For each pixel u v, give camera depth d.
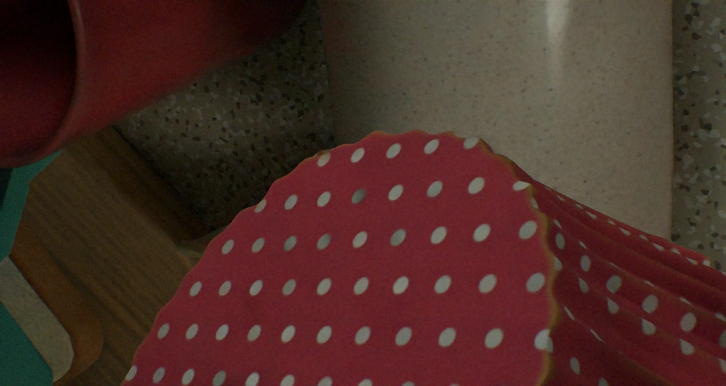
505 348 0.099
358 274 0.116
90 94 0.290
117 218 0.416
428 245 0.112
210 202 0.417
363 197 0.122
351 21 0.264
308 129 0.383
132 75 0.302
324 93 0.374
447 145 0.118
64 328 0.433
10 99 0.340
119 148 0.420
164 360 0.129
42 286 0.433
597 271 0.108
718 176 0.318
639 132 0.268
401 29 0.255
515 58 0.251
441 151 0.118
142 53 0.300
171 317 0.133
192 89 0.401
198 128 0.406
